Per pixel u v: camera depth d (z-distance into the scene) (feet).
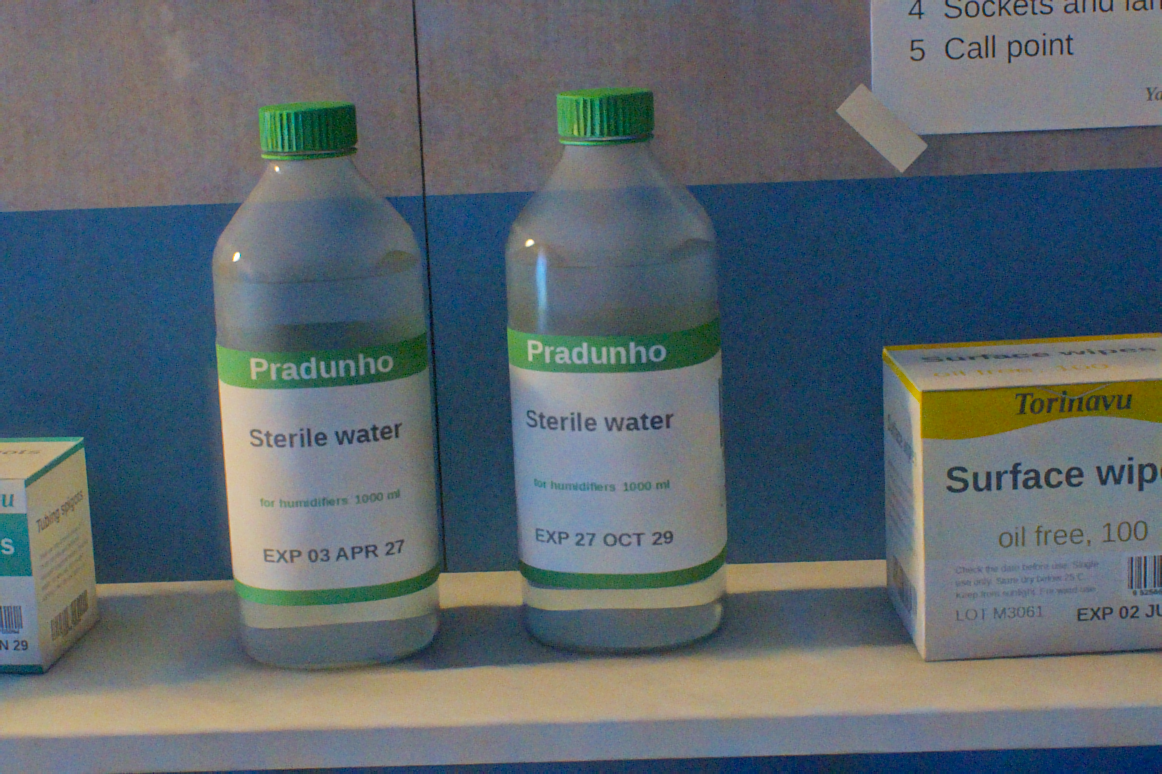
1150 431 3.282
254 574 3.399
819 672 3.317
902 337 3.792
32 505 3.431
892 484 3.547
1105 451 3.285
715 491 3.443
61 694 3.368
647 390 3.334
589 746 3.189
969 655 3.340
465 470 3.864
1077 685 3.217
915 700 3.187
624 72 3.725
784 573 3.804
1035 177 3.732
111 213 3.802
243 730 3.205
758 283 3.783
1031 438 3.279
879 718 3.165
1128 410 3.276
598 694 3.267
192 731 3.208
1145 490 3.298
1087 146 3.719
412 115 3.751
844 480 3.842
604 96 3.339
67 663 3.507
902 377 3.401
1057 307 3.772
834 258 3.770
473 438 3.853
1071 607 3.329
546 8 3.709
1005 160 3.729
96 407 3.867
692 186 3.756
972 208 3.746
